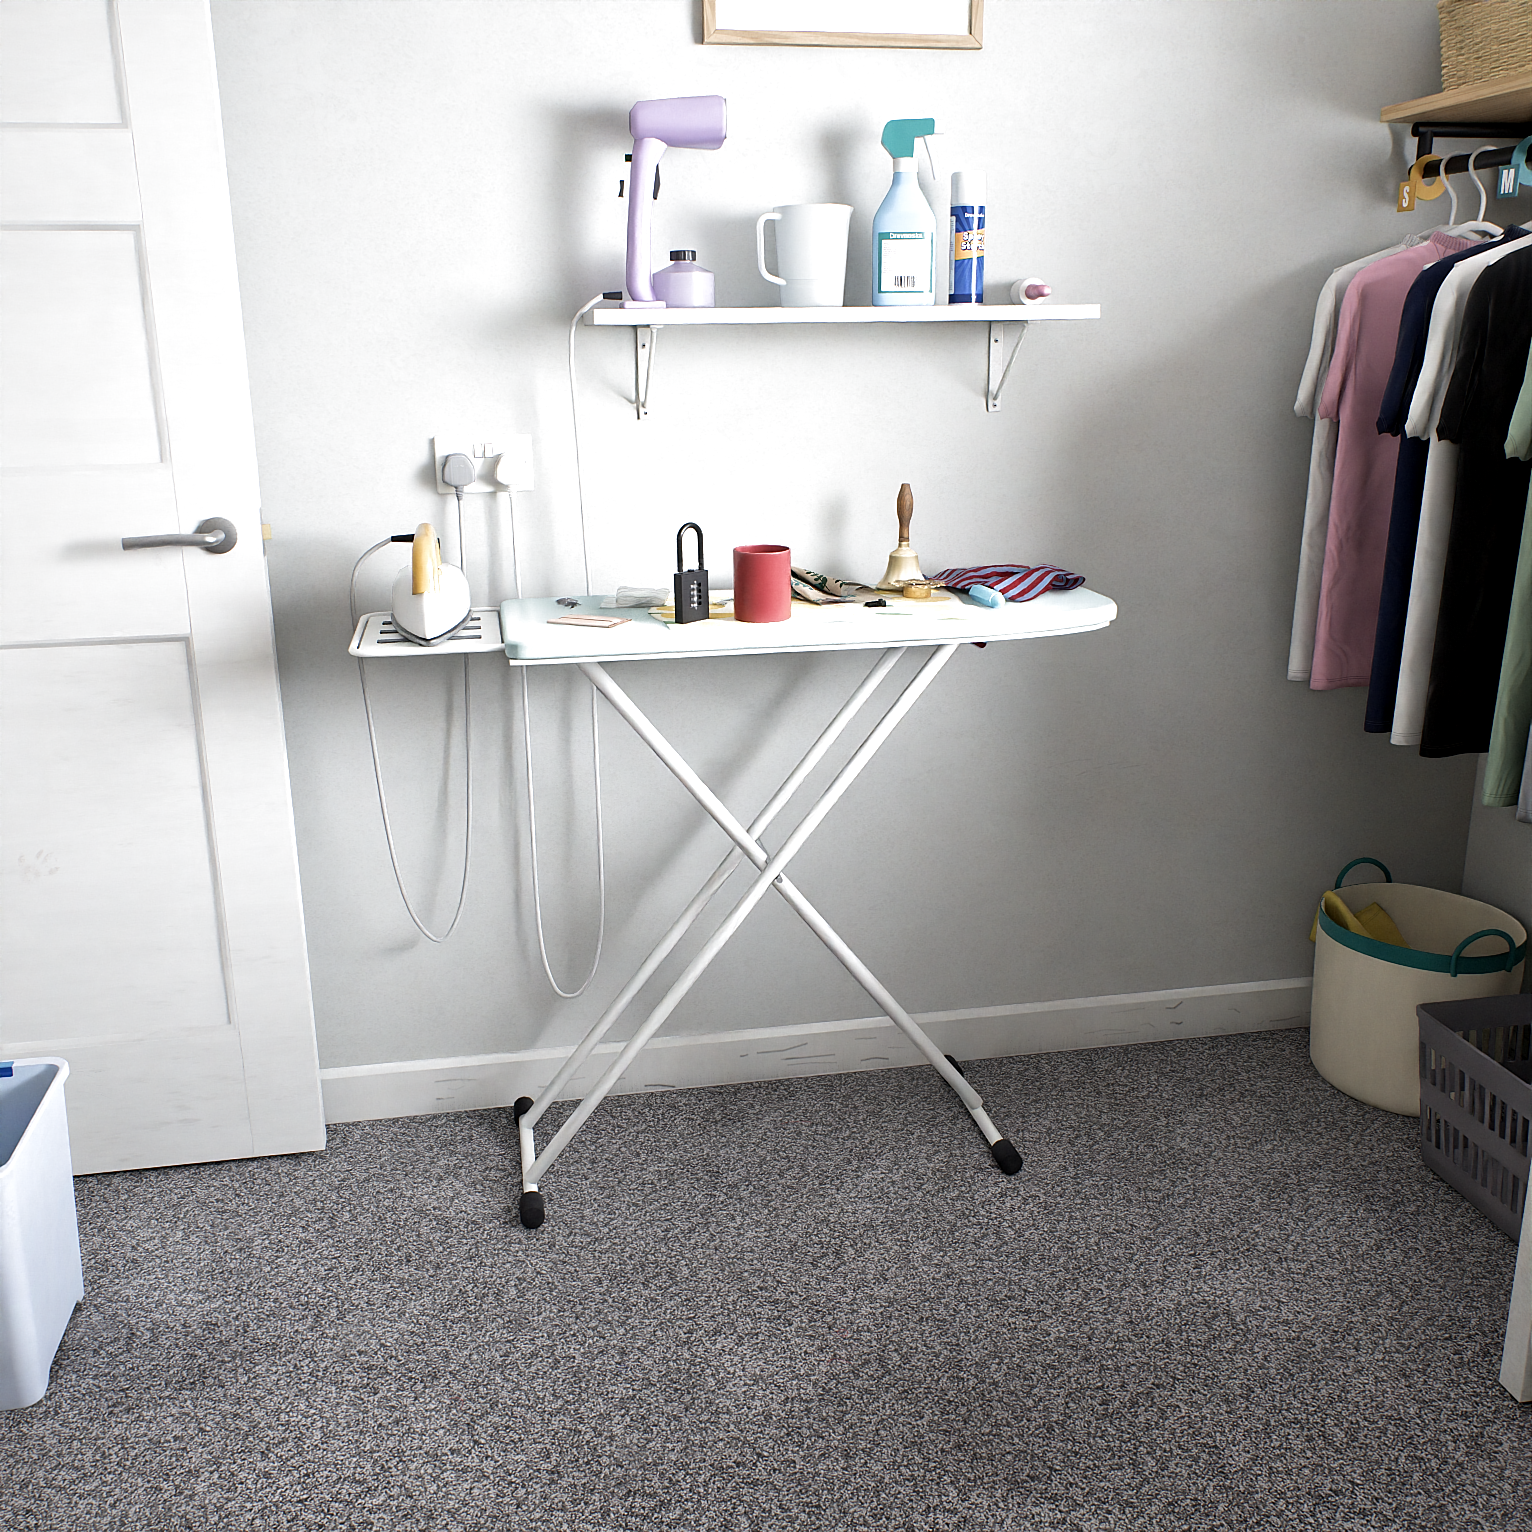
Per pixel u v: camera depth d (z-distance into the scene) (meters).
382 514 2.305
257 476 2.167
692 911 2.414
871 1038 2.690
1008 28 2.279
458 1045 2.564
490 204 2.214
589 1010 2.591
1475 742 2.145
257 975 2.340
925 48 2.259
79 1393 1.903
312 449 2.261
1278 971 2.825
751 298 2.318
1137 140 2.360
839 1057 2.689
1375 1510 1.689
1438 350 2.033
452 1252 2.184
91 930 2.283
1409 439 2.135
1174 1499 1.708
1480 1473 1.742
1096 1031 2.772
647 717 2.468
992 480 2.466
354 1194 2.335
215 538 2.102
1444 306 2.026
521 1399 1.881
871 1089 2.638
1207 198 2.405
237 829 2.273
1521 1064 2.391
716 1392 1.890
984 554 2.498
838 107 2.266
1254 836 2.737
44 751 2.199
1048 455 2.472
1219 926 2.775
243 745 2.241
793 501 2.416
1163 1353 1.951
